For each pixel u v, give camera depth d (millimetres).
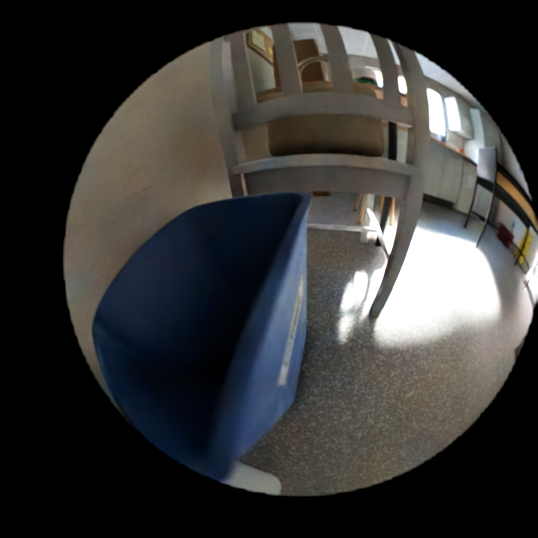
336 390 285
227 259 311
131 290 117
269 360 79
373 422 183
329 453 123
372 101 120
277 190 285
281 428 201
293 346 178
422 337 346
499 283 330
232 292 385
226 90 120
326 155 215
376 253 700
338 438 164
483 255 567
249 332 55
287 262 87
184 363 193
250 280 341
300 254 173
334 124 226
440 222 973
